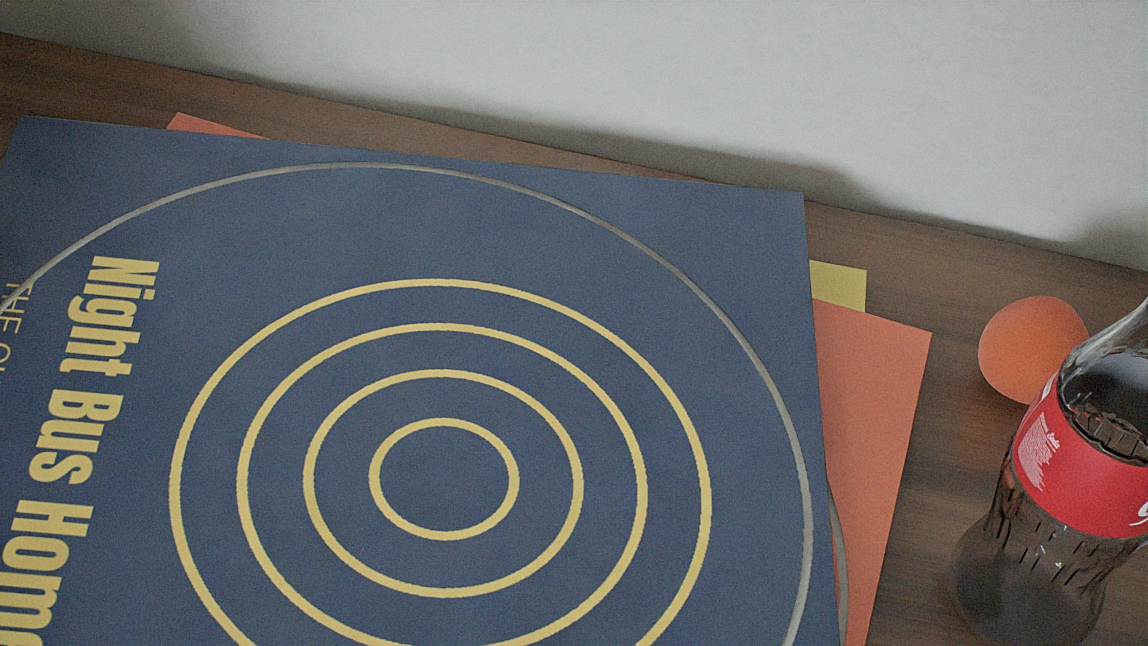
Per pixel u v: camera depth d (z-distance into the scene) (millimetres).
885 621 560
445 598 526
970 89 647
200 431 560
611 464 567
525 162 690
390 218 633
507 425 574
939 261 674
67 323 585
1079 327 606
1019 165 670
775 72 660
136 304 594
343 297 605
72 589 516
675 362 599
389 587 527
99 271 602
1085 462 479
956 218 697
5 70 697
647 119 691
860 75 653
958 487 600
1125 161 657
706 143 695
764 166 697
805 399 593
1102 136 651
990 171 675
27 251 605
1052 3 611
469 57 686
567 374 591
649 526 552
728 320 618
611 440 573
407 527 542
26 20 721
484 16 669
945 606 566
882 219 687
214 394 571
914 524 587
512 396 582
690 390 591
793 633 532
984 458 610
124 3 703
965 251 680
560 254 629
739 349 606
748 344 611
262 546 533
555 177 656
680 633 526
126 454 551
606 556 542
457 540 541
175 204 627
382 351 590
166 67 708
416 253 622
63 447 551
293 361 583
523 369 591
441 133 697
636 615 529
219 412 566
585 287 619
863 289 651
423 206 639
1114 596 575
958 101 652
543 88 690
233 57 713
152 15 704
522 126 708
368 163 654
